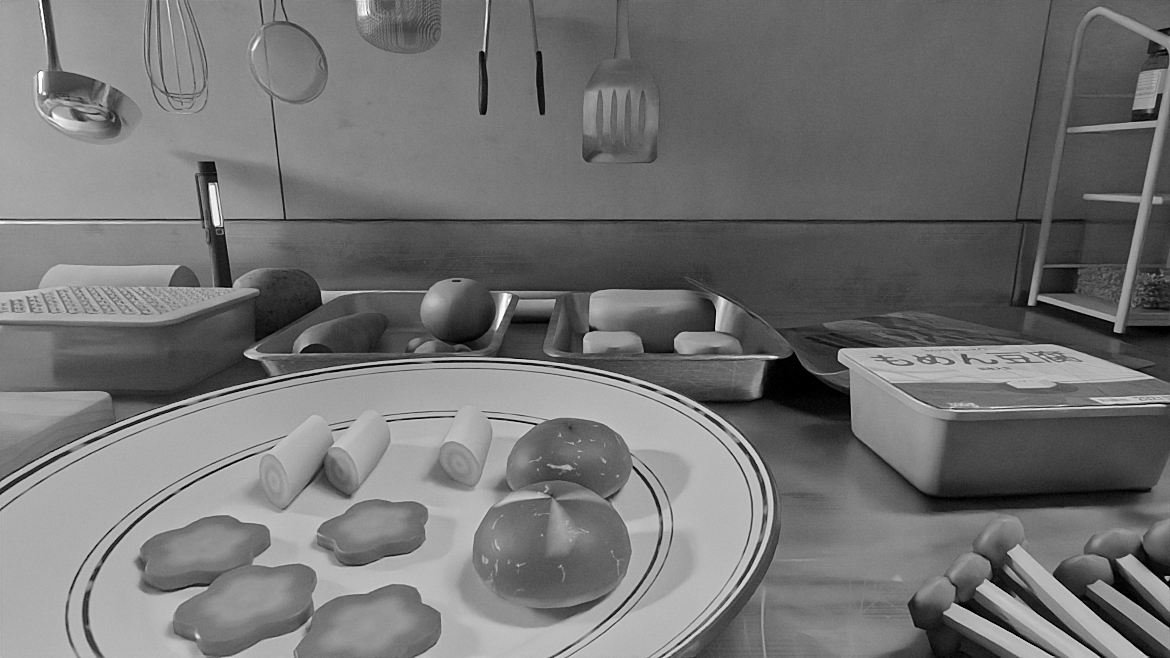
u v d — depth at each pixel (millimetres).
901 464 315
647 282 698
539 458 263
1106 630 178
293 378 351
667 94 666
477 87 661
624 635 181
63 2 637
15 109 660
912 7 648
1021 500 297
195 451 295
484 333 550
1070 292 709
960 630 190
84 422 338
